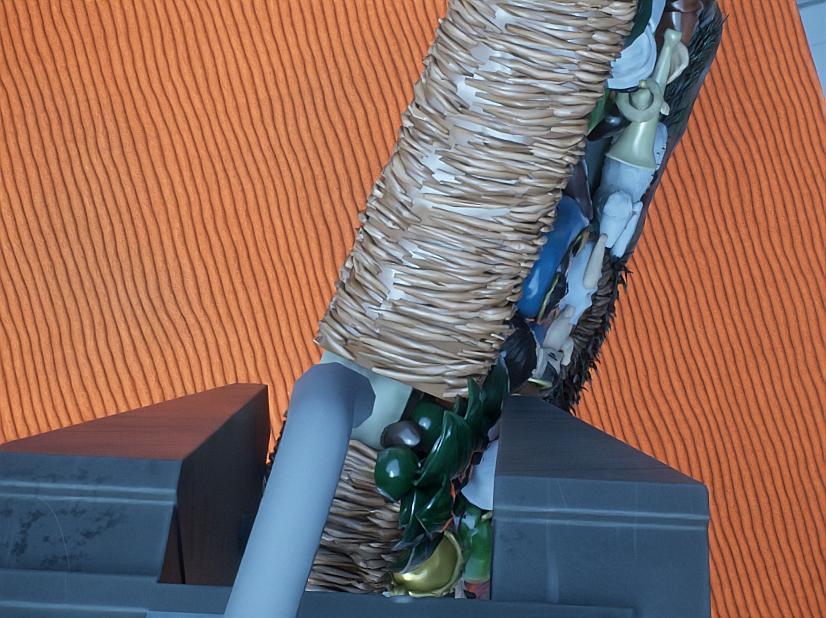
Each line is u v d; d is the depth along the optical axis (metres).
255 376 0.585
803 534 0.622
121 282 0.578
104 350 0.575
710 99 0.630
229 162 0.589
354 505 0.363
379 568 0.367
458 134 0.351
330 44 0.601
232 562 0.330
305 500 0.173
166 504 0.275
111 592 0.261
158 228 0.582
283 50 0.597
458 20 0.348
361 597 0.260
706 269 0.623
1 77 0.575
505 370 0.368
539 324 0.421
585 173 0.438
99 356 0.574
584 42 0.348
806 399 0.627
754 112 0.633
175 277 0.582
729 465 0.619
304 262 0.592
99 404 0.573
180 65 0.589
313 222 0.594
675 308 0.619
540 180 0.352
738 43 0.634
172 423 0.312
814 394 0.628
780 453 0.623
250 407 0.344
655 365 0.616
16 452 0.278
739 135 0.631
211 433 0.303
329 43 0.601
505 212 0.353
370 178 0.600
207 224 0.586
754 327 0.625
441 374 0.357
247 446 0.342
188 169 0.586
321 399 0.177
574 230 0.427
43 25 0.580
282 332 0.588
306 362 0.589
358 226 0.597
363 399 0.194
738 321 0.624
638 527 0.272
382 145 0.602
